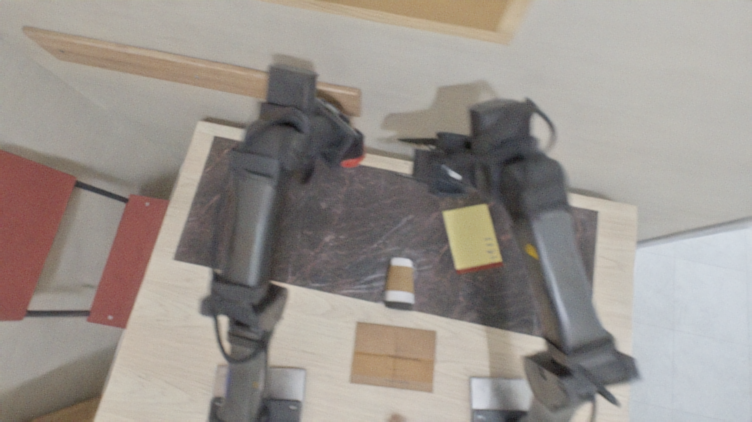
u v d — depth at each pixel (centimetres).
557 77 57.5
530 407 57.2
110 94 100.8
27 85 89.4
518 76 59.1
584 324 41.0
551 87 60.1
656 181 84.6
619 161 79.1
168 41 70.0
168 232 86.5
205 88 85.7
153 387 78.7
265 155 44.6
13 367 100.4
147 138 133.5
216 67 72.6
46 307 106.8
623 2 42.8
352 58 63.4
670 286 157.1
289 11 55.5
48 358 111.0
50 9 67.7
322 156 62.3
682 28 44.5
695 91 54.3
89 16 67.3
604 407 78.3
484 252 85.0
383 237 86.4
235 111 94.8
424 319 82.3
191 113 102.1
